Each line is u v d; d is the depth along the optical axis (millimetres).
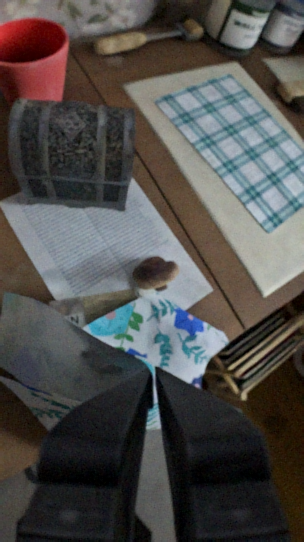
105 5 437
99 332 293
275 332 957
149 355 308
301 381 1196
